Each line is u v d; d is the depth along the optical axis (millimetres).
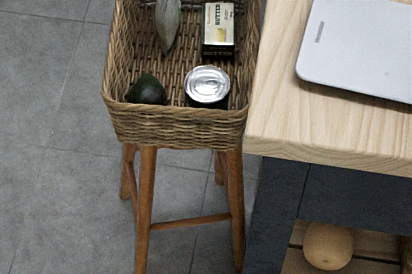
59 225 2080
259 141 1123
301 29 1201
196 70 1378
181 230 2066
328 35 1172
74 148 2185
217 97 1351
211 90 1358
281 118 1130
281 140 1115
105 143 2190
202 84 1364
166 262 2026
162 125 1367
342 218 1321
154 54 1532
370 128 1119
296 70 1146
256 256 1497
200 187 2121
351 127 1121
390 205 1260
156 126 1375
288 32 1199
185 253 2036
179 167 2151
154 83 1425
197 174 2140
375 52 1156
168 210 2093
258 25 1388
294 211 1330
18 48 2344
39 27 2378
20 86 2282
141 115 1341
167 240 2054
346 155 1113
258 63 1175
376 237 1800
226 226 2068
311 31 1176
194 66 1517
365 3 1198
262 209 1344
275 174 1245
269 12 1217
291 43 1189
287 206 1321
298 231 1811
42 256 2041
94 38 2355
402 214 1276
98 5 2411
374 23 1180
